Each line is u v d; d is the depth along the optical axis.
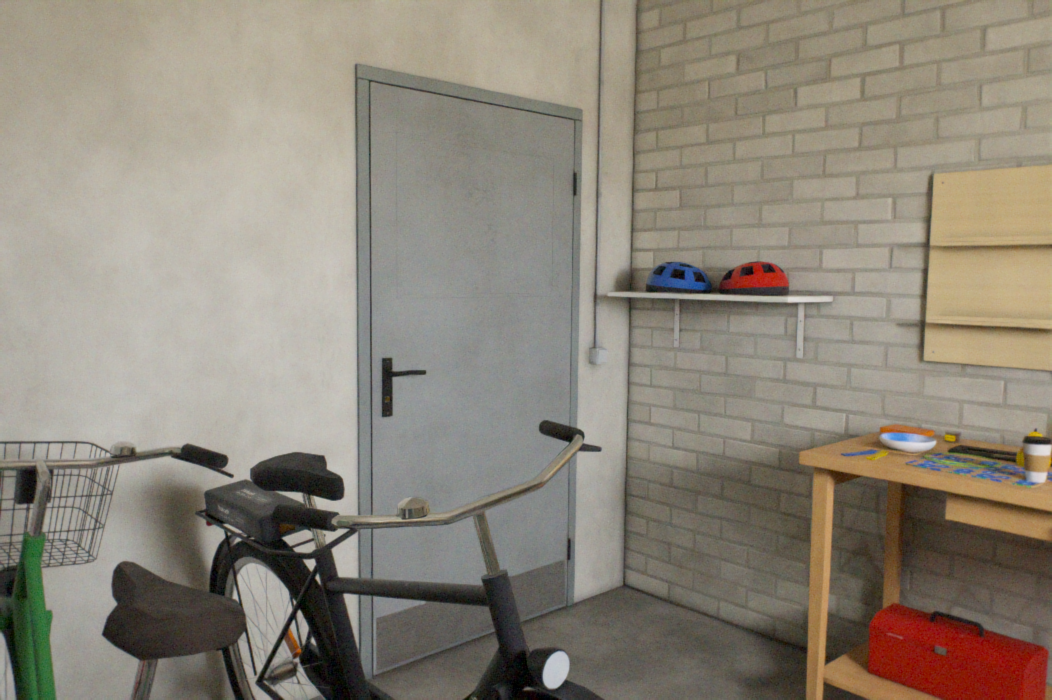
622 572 3.807
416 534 2.996
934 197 2.723
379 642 2.922
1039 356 2.528
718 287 3.362
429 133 2.905
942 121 2.710
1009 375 2.607
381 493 2.882
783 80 3.108
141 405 2.338
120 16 2.229
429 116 2.900
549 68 3.276
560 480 3.473
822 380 3.061
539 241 3.292
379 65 2.766
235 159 2.465
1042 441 2.093
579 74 3.388
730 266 3.317
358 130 2.718
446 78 2.950
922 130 2.759
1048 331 2.507
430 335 2.972
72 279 2.198
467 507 1.359
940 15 2.702
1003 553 2.647
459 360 3.068
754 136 3.213
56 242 2.166
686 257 3.468
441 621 3.102
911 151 2.786
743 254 3.272
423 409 2.975
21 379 2.136
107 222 2.244
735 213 3.288
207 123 2.403
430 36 2.892
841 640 3.064
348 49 2.686
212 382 2.468
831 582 3.076
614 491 3.728
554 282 3.364
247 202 2.499
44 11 2.110
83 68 2.178
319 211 2.659
